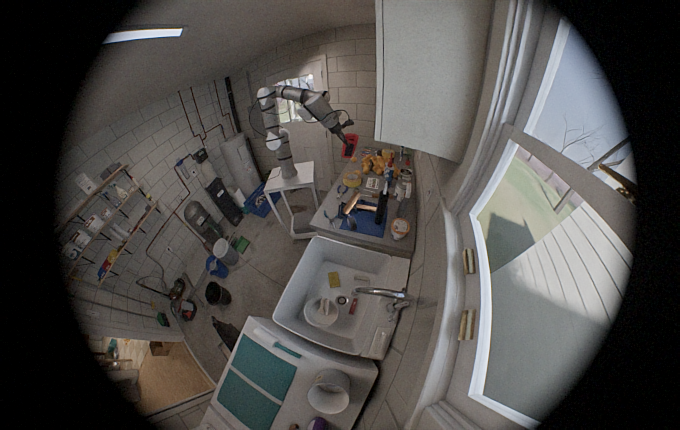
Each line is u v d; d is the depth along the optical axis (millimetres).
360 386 214
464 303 195
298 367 274
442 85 202
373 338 430
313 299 690
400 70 220
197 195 1435
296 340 419
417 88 242
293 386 197
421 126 321
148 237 541
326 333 618
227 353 515
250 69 998
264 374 212
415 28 105
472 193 301
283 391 167
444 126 287
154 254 606
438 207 525
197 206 1225
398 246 725
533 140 64
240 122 1797
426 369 114
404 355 256
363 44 682
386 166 973
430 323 255
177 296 715
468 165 280
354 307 764
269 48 733
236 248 1645
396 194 931
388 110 325
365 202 953
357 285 901
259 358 267
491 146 188
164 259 769
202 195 1541
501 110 120
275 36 520
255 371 210
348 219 784
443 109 252
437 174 590
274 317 495
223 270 1262
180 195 1096
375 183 1091
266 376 206
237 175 1899
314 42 722
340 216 859
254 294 1229
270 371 231
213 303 861
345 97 1223
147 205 508
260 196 2133
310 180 1133
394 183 1092
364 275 951
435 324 220
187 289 910
